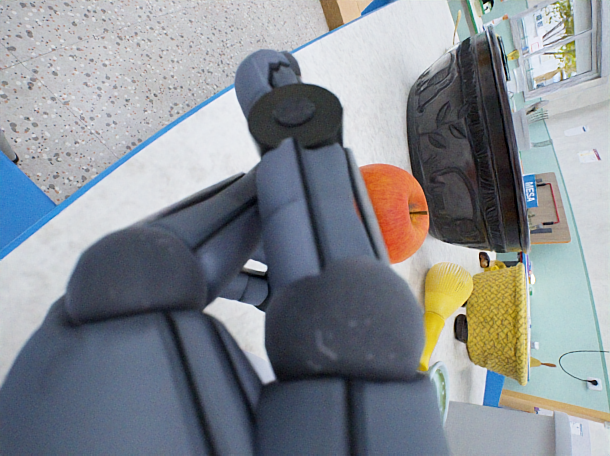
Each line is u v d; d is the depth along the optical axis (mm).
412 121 271
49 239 68
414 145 268
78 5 512
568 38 3037
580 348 1702
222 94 118
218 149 114
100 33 547
